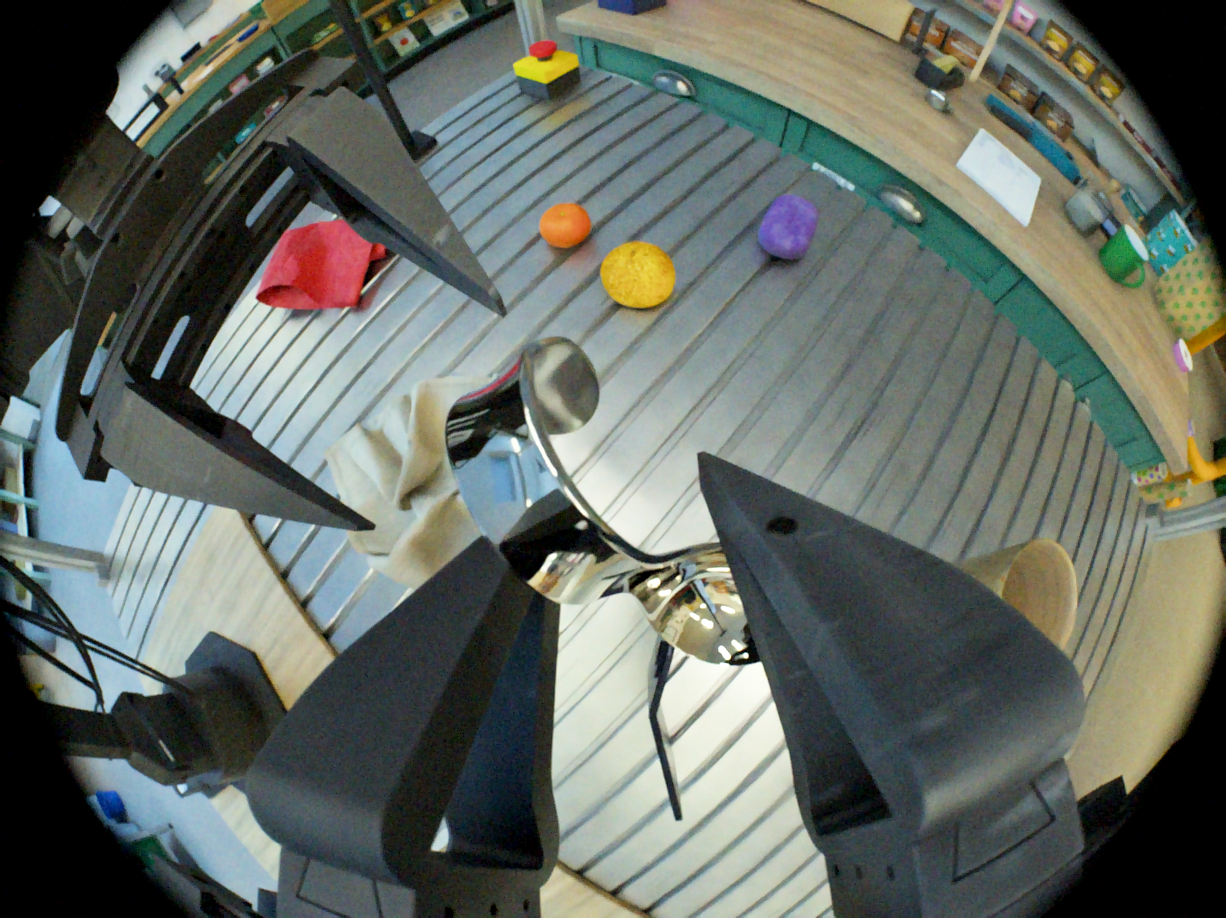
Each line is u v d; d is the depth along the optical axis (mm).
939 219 585
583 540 61
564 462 410
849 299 434
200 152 74
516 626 65
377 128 83
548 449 58
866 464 392
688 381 421
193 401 99
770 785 327
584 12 637
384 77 1952
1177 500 1064
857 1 556
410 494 402
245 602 380
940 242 621
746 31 594
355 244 458
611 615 376
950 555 365
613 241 465
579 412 94
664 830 322
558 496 59
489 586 61
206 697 280
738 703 350
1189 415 1181
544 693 71
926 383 420
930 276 438
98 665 1212
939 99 509
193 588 386
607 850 329
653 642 368
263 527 412
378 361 448
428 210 91
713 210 473
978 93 560
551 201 485
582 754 357
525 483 60
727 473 80
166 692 276
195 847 957
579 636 373
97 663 1215
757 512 65
